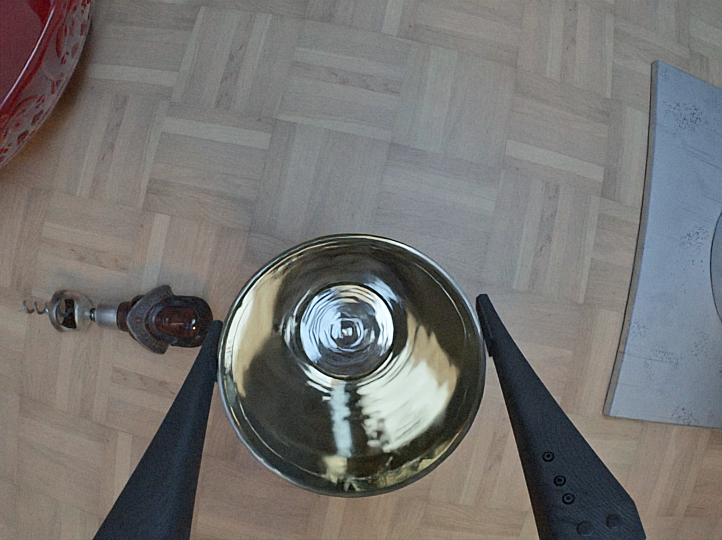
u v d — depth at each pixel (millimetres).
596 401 354
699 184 348
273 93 351
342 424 264
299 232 351
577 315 355
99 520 345
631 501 121
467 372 207
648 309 345
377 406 282
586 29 357
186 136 349
